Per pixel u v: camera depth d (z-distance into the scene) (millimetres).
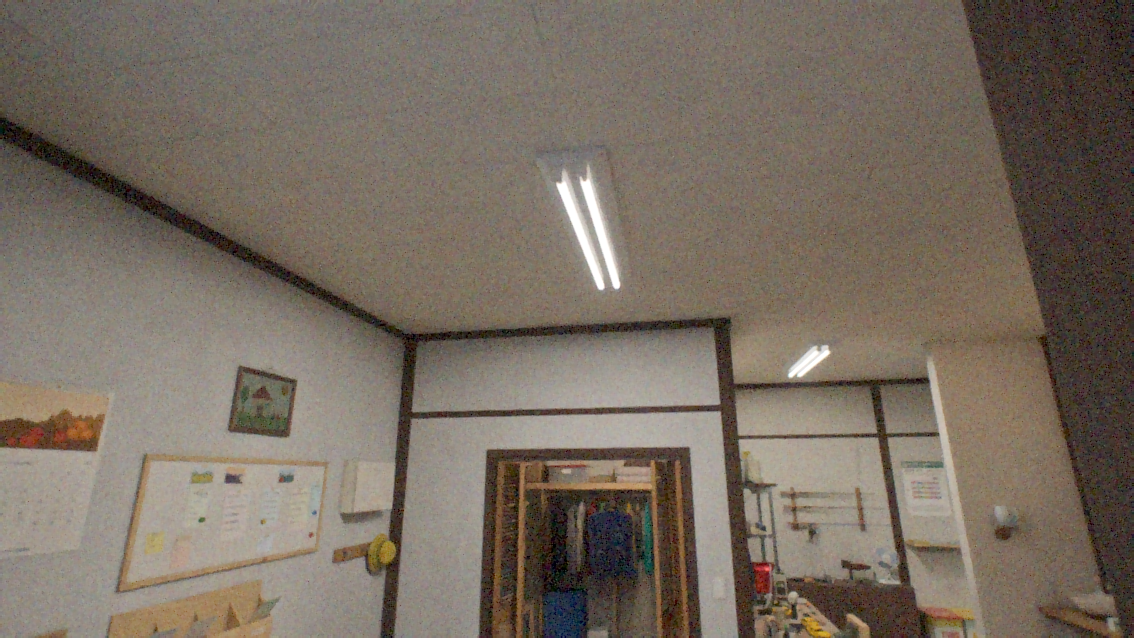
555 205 2211
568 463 6600
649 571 5651
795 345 4603
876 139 1797
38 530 1722
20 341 1704
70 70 1484
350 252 2684
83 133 1755
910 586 5352
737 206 2239
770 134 1769
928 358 4511
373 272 2946
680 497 3570
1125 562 101
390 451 3893
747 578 3340
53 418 1781
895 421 6086
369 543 3539
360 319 3596
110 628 1917
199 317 2361
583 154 1827
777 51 1425
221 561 2398
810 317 3797
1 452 1638
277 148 1837
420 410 4026
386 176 2010
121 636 1953
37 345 1749
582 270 2926
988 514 4076
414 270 2919
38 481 1729
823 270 2935
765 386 6425
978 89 1566
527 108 1642
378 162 1920
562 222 2375
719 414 3639
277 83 1535
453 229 2439
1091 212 105
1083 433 110
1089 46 103
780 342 4499
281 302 2869
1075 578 3877
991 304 3524
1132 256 96
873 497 5920
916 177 2026
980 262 2831
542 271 2938
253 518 2592
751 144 1822
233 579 2467
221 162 1918
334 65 1469
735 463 3532
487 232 2470
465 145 1824
